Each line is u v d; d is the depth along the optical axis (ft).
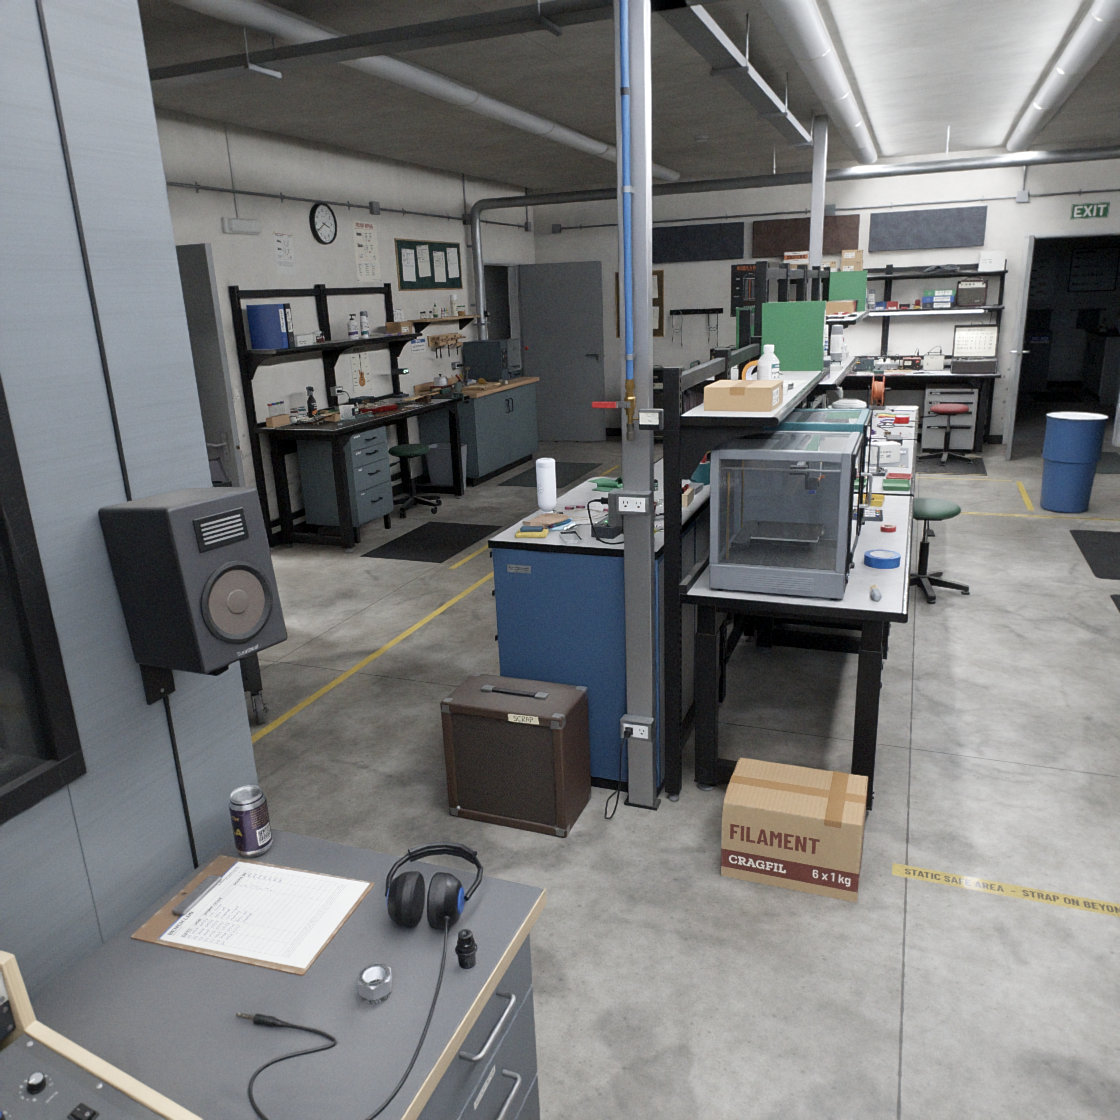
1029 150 28.300
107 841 4.784
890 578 9.776
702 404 9.798
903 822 9.772
